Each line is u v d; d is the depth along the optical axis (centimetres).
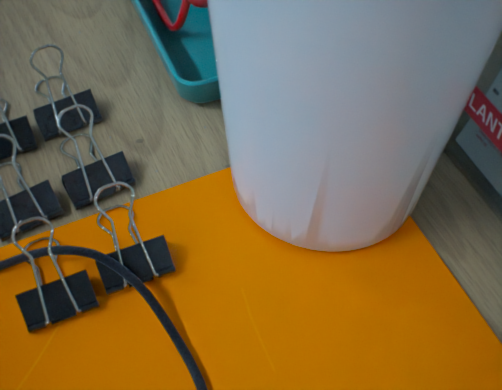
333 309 31.3
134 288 31.7
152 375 29.2
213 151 37.0
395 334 30.6
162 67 40.8
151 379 29.1
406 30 21.7
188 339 30.3
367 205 29.8
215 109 38.8
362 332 30.6
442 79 24.2
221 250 33.1
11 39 42.2
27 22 43.2
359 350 30.1
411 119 25.5
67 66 40.8
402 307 31.4
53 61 41.0
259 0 22.5
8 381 28.9
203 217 34.2
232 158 32.1
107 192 34.9
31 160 36.4
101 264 31.0
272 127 27.0
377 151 26.7
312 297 31.6
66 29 42.8
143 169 36.2
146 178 35.8
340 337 30.5
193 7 43.7
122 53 41.5
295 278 32.2
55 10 43.9
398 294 31.8
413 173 29.0
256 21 23.3
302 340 30.3
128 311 31.0
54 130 37.1
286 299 31.5
